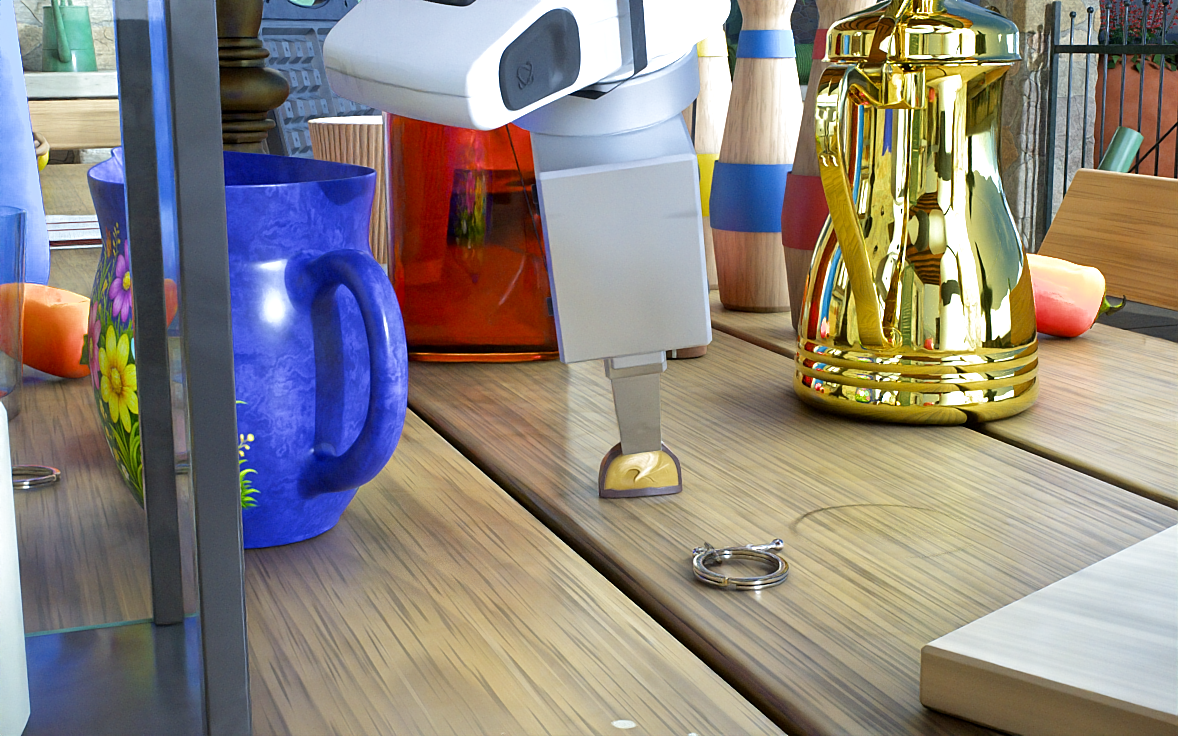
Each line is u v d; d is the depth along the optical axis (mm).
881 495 606
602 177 492
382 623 477
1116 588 450
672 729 402
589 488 619
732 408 750
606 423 723
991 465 647
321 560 535
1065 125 5998
